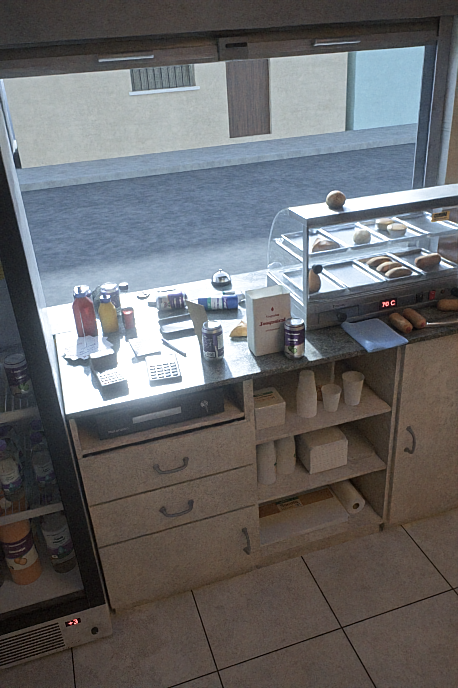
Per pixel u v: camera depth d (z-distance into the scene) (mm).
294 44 1972
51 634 1909
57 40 1712
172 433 2007
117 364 1802
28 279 1376
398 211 1870
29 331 1431
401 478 2202
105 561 1925
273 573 2223
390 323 2000
